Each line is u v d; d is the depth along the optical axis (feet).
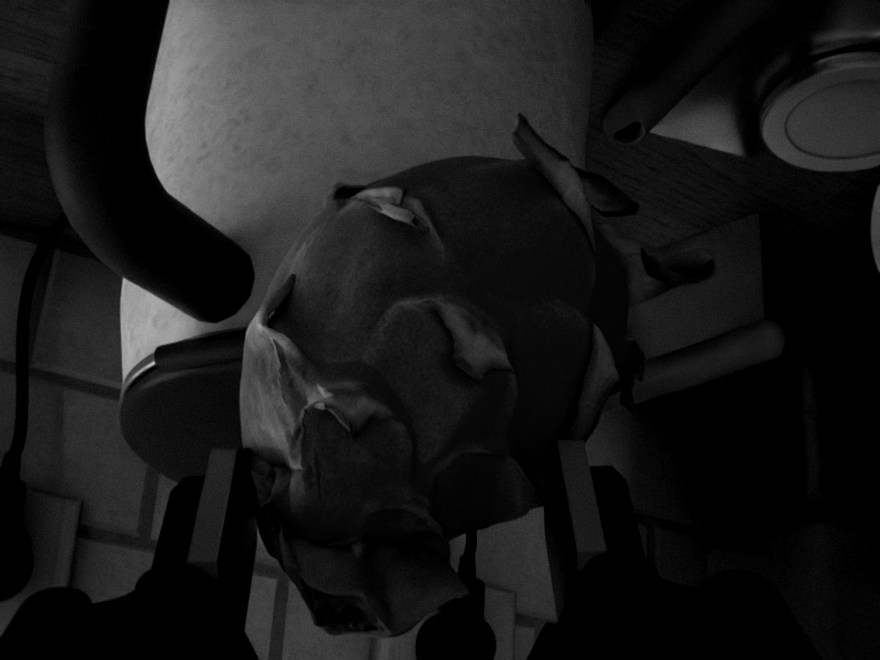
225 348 1.078
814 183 2.000
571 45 1.339
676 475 2.686
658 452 2.688
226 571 0.715
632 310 2.181
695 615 0.683
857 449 2.186
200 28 1.265
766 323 1.964
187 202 1.177
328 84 1.174
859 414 2.221
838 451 2.162
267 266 1.116
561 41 1.319
